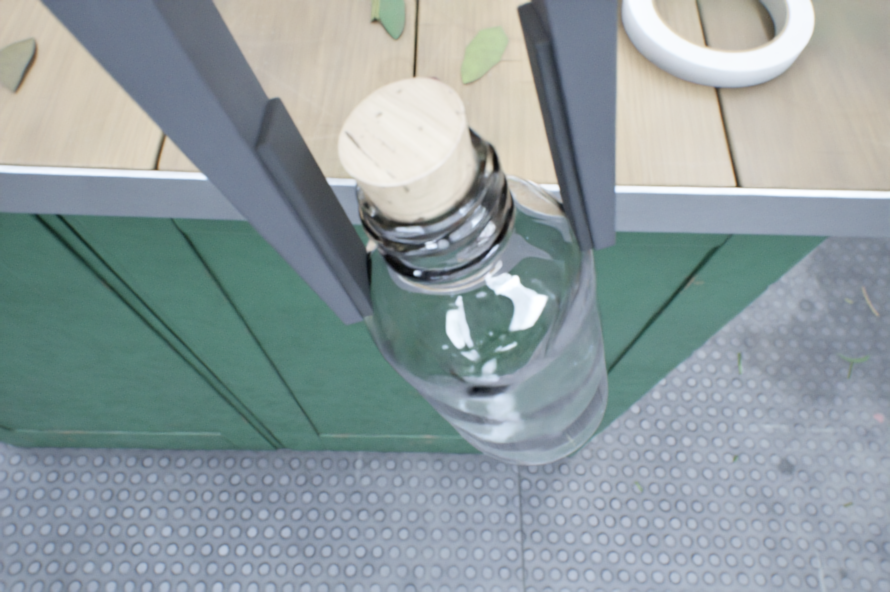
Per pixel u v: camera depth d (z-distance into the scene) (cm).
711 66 34.2
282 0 37.2
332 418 93.6
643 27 35.4
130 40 6.4
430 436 102.9
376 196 7.1
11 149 31.9
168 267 49.1
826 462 116.2
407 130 7.0
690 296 52.4
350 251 9.3
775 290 131.6
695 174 32.5
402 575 105.6
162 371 72.7
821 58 36.4
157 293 53.5
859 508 112.8
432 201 7.1
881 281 133.2
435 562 106.6
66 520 108.0
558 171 8.7
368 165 6.9
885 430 119.2
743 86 35.2
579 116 7.4
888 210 33.4
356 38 36.1
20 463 111.9
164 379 75.4
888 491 114.3
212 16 7.5
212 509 109.4
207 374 74.8
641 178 32.3
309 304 56.0
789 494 113.4
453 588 105.0
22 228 44.1
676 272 49.4
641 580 106.5
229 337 62.6
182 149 7.3
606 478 113.6
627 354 65.3
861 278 133.4
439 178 6.9
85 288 52.8
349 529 108.5
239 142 7.3
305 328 61.3
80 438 105.7
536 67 7.3
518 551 107.8
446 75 35.1
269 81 34.5
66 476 111.1
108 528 107.6
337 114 33.6
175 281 51.3
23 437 105.6
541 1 6.8
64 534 107.0
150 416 93.3
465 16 37.1
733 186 32.4
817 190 32.5
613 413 86.7
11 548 105.9
